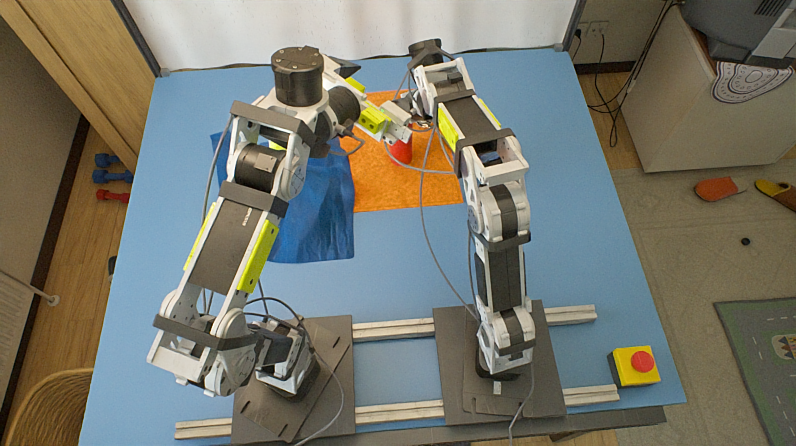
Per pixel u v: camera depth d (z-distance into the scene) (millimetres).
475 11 1332
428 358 1016
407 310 1066
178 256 1130
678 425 1713
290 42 1360
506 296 815
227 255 558
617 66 2493
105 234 2092
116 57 1485
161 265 1119
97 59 1485
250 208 570
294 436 904
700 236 2065
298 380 870
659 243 2051
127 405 975
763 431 1702
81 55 1468
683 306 1920
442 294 1083
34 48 1424
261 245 563
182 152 1271
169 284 1097
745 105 1829
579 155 1259
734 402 1748
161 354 537
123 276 1107
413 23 1349
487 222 709
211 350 535
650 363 930
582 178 1226
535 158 1255
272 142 643
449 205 1190
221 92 1368
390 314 1062
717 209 2127
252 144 591
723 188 2111
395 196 1199
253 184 580
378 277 1103
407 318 1057
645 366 928
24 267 1898
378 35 1373
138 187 1220
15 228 1865
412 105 971
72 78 1531
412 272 1108
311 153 633
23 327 1737
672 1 1877
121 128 1752
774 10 1498
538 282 1095
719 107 1828
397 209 1186
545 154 1261
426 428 955
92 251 2054
